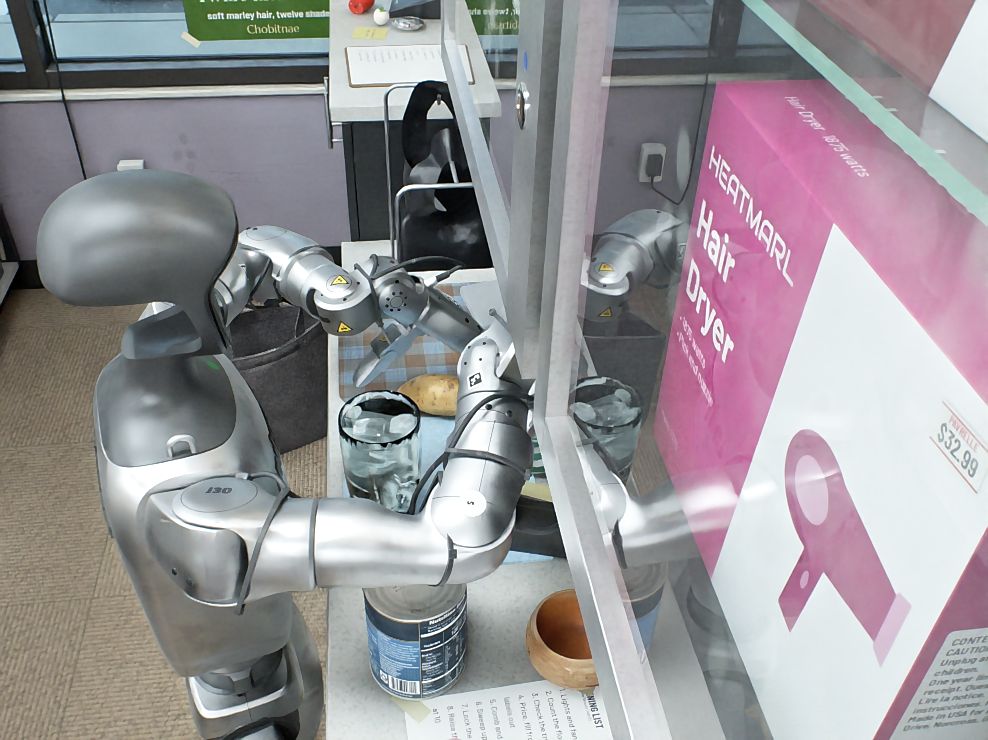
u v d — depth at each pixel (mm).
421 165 1470
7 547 2062
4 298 2780
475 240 1538
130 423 711
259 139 2658
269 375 2120
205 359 791
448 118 1832
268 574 656
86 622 1915
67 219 619
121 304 636
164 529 668
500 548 674
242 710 942
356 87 1859
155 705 1773
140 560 720
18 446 2312
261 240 1002
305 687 1192
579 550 482
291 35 2574
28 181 2642
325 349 2225
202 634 802
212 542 647
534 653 794
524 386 762
